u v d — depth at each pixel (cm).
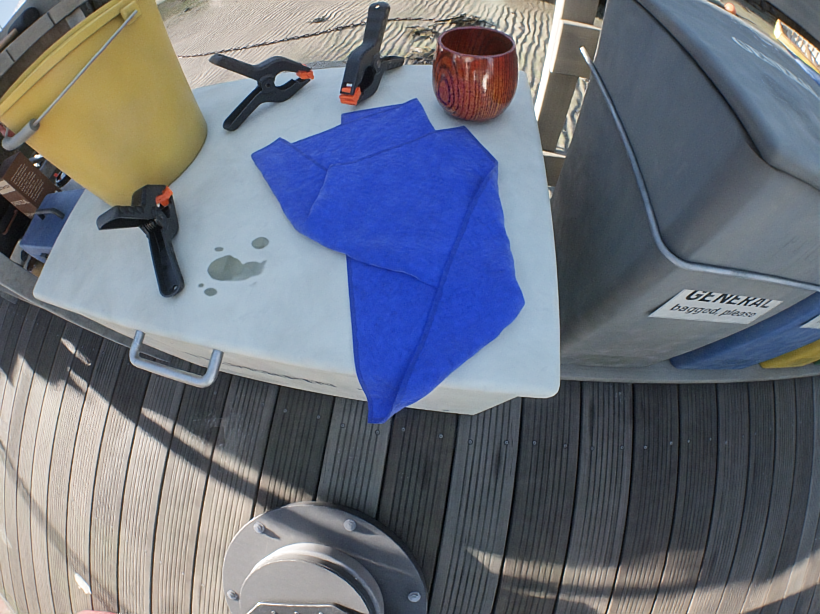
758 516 43.1
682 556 46.6
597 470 62.5
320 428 74.7
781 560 29.8
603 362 65.0
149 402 80.8
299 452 72.5
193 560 60.3
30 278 42.8
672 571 45.3
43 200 69.3
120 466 72.3
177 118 36.8
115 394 82.7
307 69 44.0
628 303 35.6
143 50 27.0
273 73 41.3
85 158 29.5
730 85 13.6
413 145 37.4
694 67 17.6
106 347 90.5
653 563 48.1
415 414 74.0
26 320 101.5
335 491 67.7
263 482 69.6
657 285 30.0
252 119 45.2
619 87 32.5
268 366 44.7
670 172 23.9
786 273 21.1
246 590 46.7
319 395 78.3
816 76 17.0
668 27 19.1
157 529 64.0
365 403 76.4
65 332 95.3
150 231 32.8
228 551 58.0
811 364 54.1
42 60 26.8
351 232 32.4
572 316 50.6
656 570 46.9
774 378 58.0
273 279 32.1
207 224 36.6
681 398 65.6
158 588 55.2
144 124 32.3
